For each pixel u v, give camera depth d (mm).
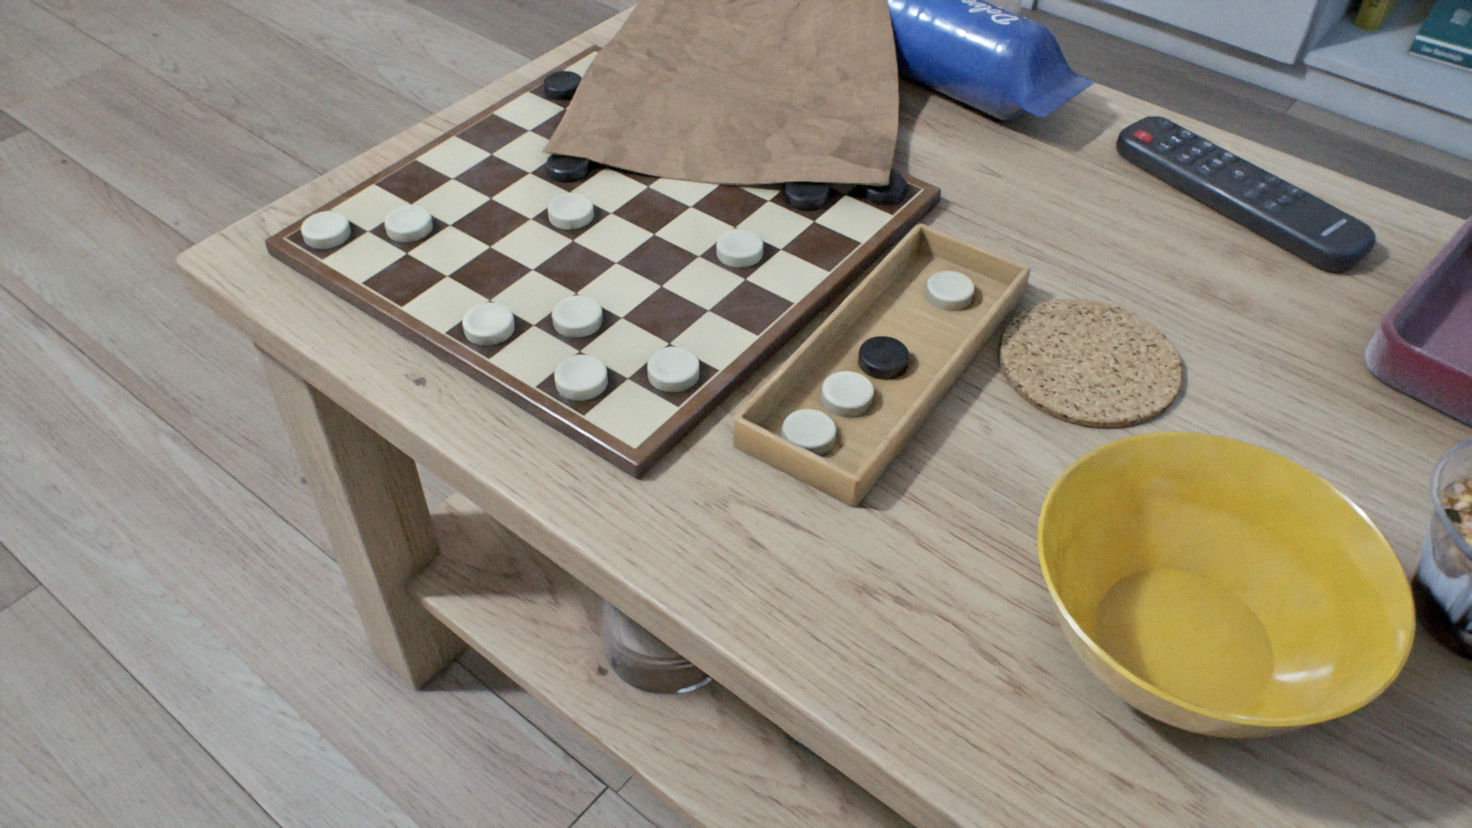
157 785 972
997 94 804
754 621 548
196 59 1770
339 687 1035
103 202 1523
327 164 1583
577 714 861
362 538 878
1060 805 486
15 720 1012
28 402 1275
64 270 1428
